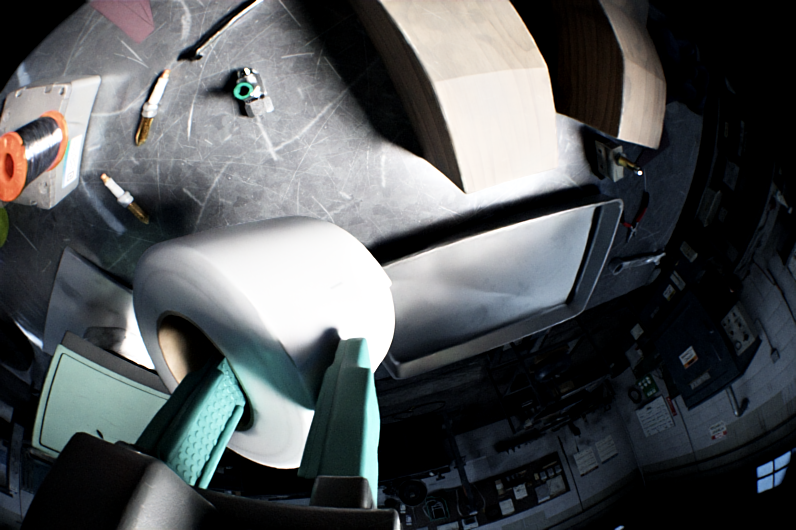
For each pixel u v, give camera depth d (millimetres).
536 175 250
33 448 109
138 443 65
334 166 222
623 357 3376
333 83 156
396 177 242
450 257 341
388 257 308
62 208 149
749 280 687
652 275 1712
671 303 1580
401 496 3552
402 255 301
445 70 100
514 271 384
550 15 75
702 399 1179
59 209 147
